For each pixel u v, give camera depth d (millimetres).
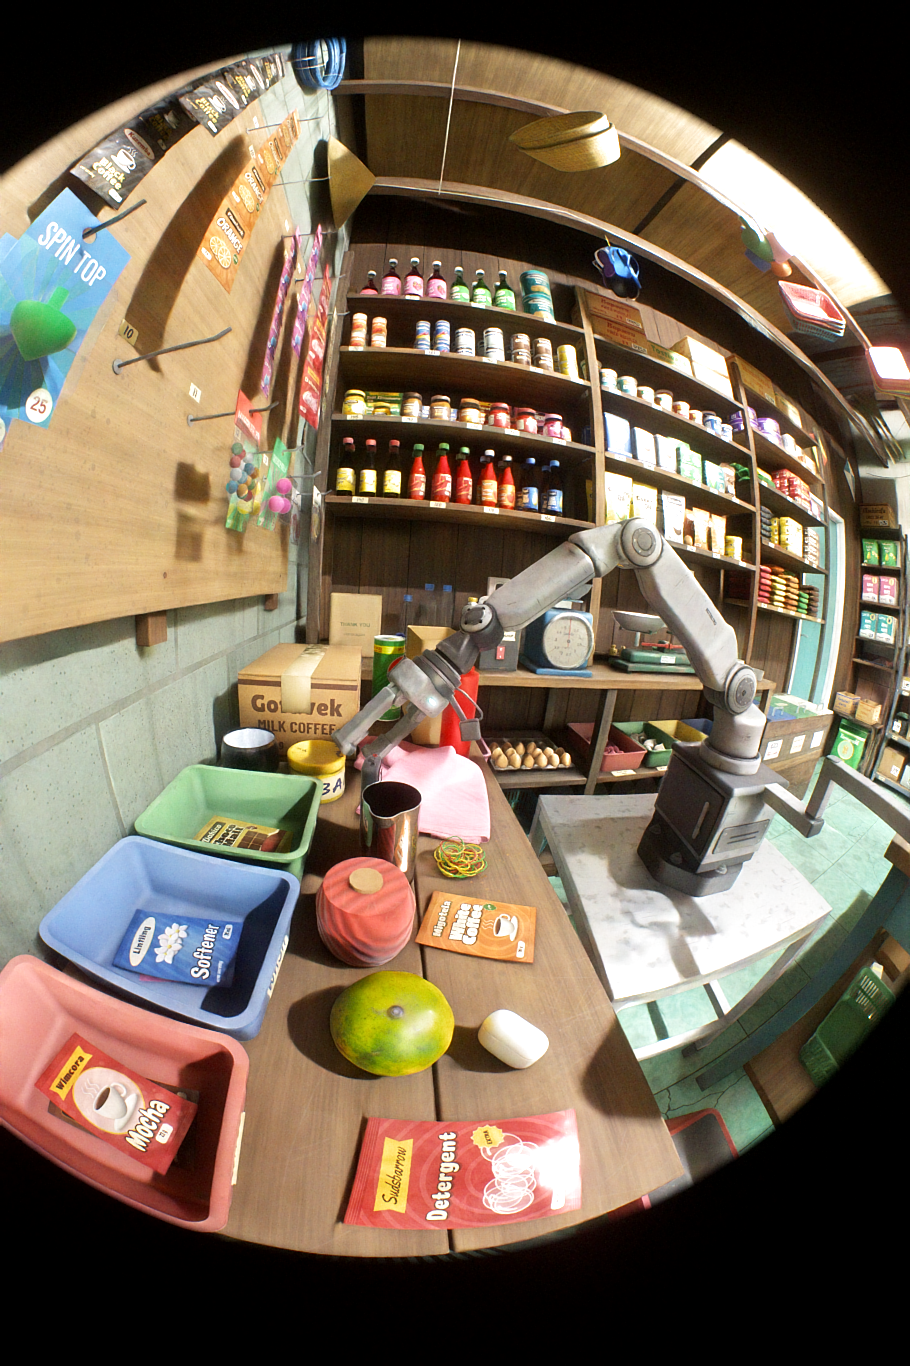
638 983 282
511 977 221
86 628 282
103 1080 64
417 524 1386
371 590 1430
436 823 444
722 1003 346
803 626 1571
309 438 1127
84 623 246
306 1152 67
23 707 200
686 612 415
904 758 764
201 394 371
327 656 714
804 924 226
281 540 845
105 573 269
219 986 183
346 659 697
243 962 220
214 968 196
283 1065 136
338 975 225
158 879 267
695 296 1084
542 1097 105
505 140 371
